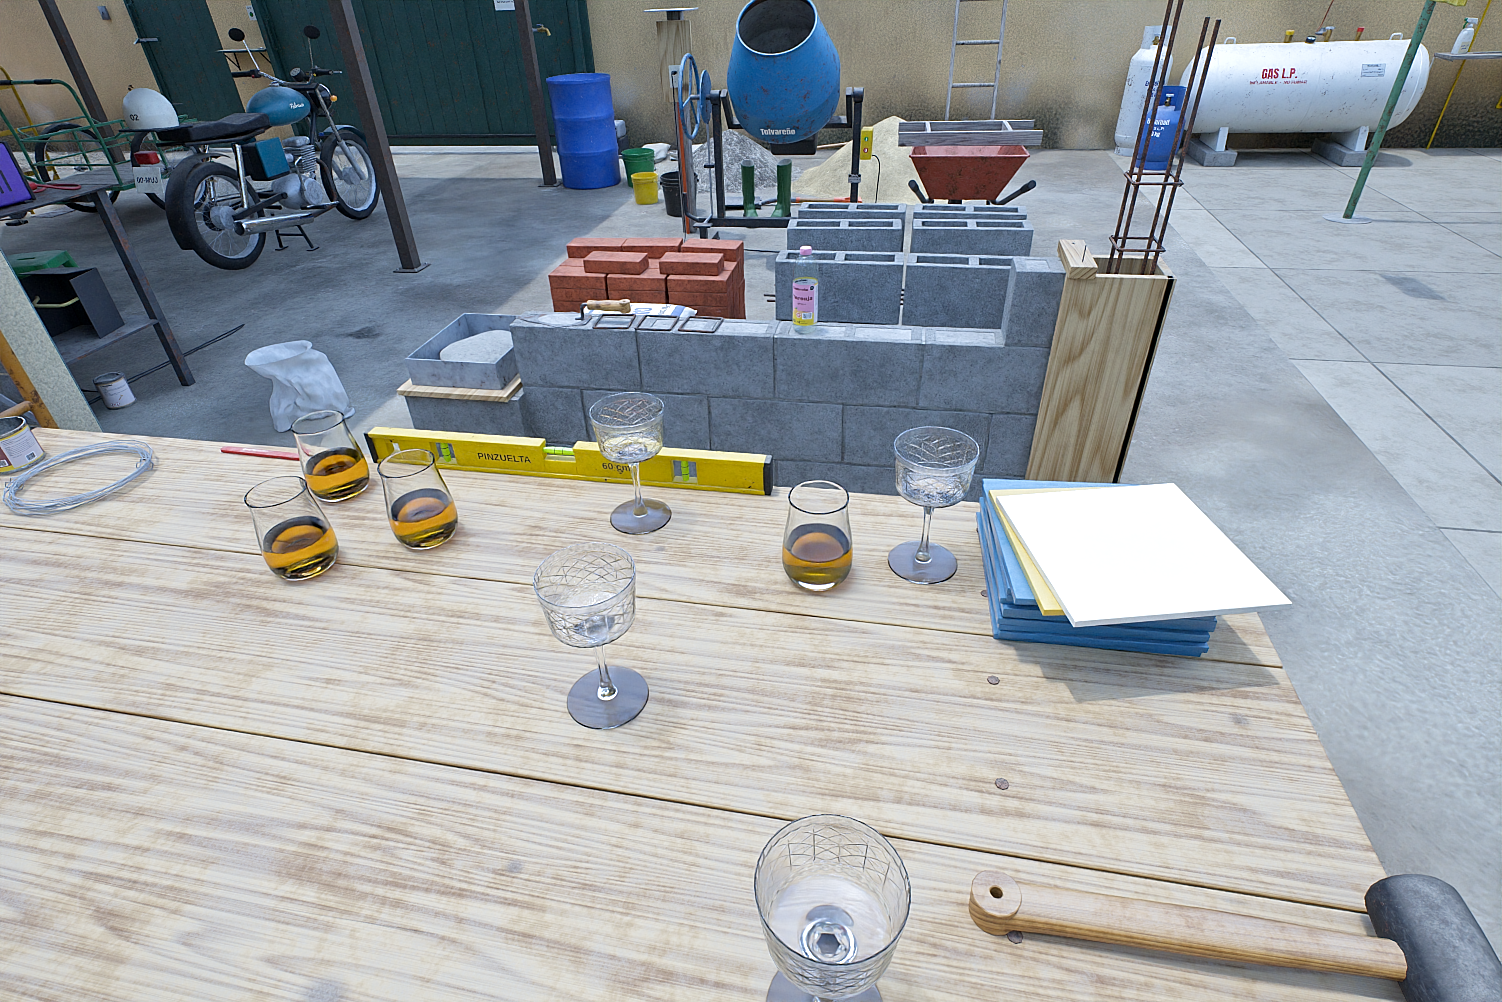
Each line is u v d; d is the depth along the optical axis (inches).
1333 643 76.73
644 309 113.14
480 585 36.39
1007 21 253.66
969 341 82.34
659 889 24.04
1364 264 164.28
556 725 29.44
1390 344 131.89
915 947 22.34
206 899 24.36
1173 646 30.74
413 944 22.97
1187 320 143.68
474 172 277.73
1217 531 31.28
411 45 290.84
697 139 293.28
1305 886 23.33
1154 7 244.03
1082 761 27.22
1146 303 74.42
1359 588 83.02
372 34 291.48
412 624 34.37
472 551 38.56
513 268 185.12
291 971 22.48
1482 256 165.42
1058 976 21.55
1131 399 79.92
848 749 28.02
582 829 25.83
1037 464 86.14
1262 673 30.15
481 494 42.77
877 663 31.38
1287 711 28.63
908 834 25.23
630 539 38.86
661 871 24.52
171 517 42.13
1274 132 240.97
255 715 30.43
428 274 183.94
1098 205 209.90
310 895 24.33
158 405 131.47
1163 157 236.89
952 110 270.98
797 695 30.17
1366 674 73.35
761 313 155.01
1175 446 107.90
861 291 95.20
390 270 187.65
